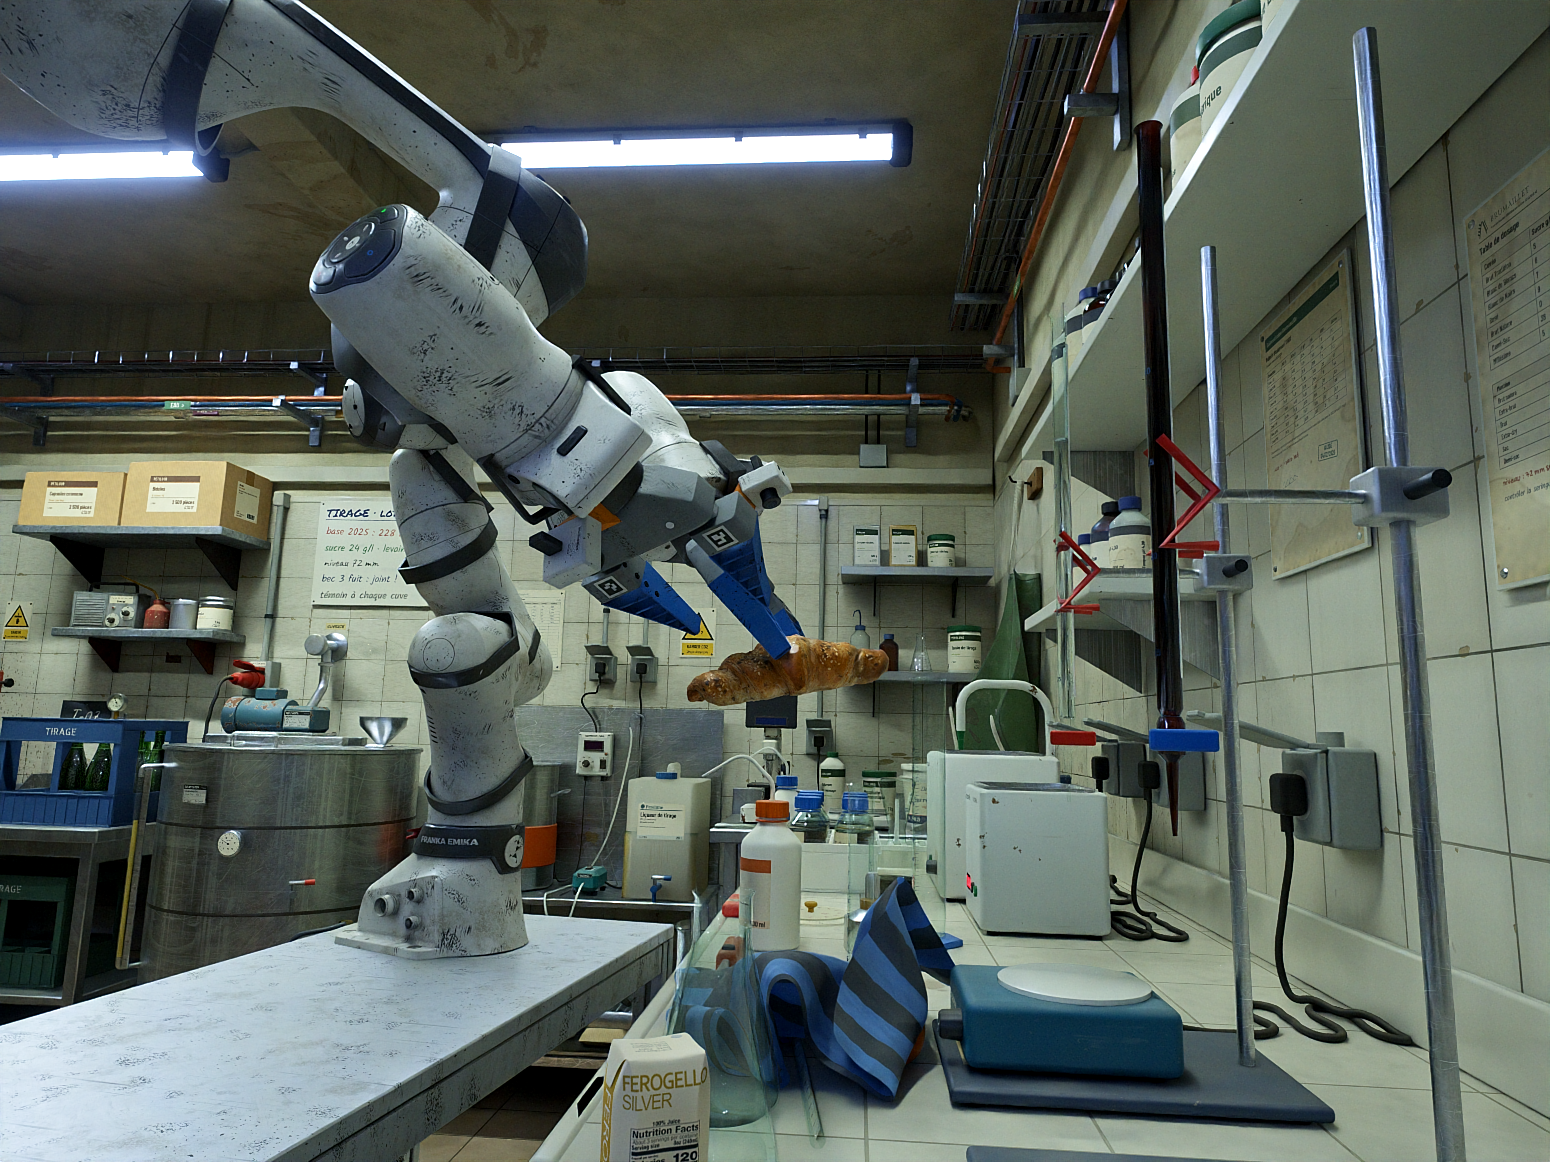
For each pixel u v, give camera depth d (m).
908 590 3.563
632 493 0.640
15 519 3.891
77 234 3.434
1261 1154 0.604
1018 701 2.461
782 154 2.714
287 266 3.636
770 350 3.756
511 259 0.625
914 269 3.537
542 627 3.646
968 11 2.272
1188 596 1.297
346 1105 0.668
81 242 3.491
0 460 3.942
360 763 2.983
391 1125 0.703
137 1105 0.659
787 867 1.138
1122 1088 0.672
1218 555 0.777
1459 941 0.802
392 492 1.238
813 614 3.577
